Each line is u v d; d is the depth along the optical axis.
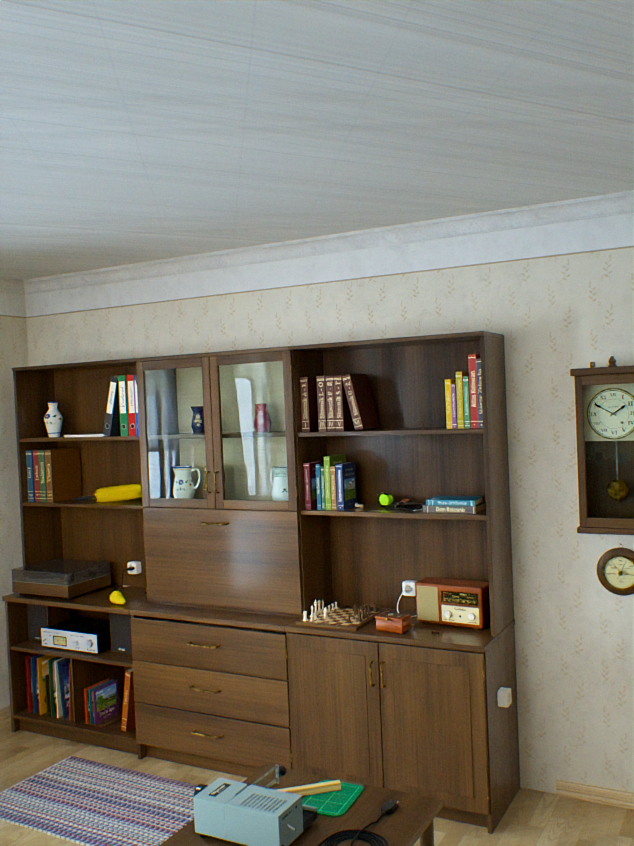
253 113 2.281
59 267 4.595
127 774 4.045
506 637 3.613
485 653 3.347
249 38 1.810
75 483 4.842
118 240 3.926
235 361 3.994
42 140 2.432
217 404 4.054
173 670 4.071
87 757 4.272
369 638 3.573
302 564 3.890
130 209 3.324
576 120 2.455
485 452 3.456
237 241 4.073
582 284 3.536
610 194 3.398
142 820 3.587
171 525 4.215
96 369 4.817
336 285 4.082
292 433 3.863
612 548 3.521
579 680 3.610
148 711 4.156
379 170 2.907
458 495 3.822
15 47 1.805
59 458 4.738
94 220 3.490
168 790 3.858
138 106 2.191
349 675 3.613
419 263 3.876
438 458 3.860
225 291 4.389
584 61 2.015
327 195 3.232
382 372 3.974
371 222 3.763
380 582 4.024
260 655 3.829
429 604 3.673
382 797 2.194
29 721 4.640
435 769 3.443
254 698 3.854
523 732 3.735
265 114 2.293
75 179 2.858
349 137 2.526
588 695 3.594
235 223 3.664
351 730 3.620
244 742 3.891
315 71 2.008
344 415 3.821
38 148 2.504
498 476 3.568
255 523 3.977
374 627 3.685
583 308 3.538
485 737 3.339
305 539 3.921
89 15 1.673
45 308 5.001
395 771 3.532
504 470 3.651
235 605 4.052
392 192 3.227
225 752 3.944
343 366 4.070
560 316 3.585
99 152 2.569
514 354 3.685
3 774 4.111
